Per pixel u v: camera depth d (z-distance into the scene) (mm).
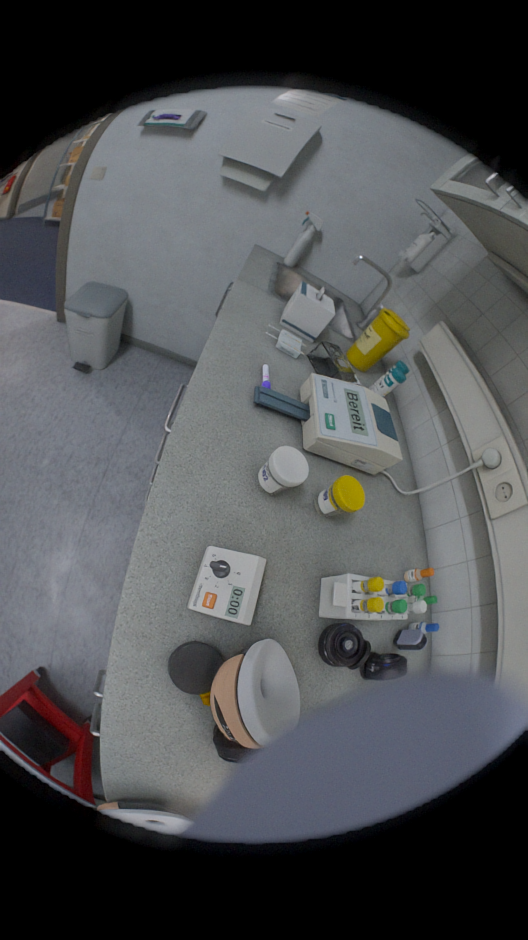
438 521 540
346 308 1033
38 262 1494
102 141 398
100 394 1310
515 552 311
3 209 1311
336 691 309
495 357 472
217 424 431
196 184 740
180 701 231
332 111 303
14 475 936
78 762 298
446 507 531
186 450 385
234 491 391
